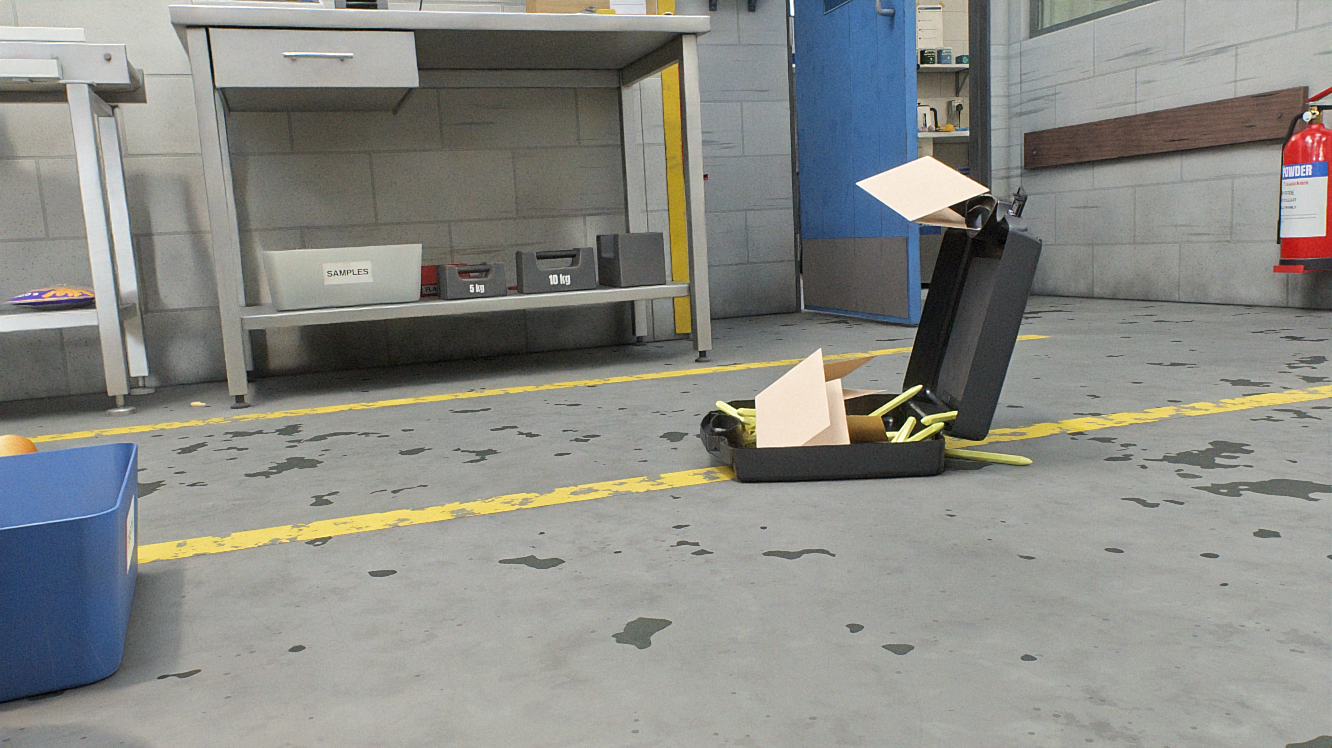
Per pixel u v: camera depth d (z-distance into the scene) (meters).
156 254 2.784
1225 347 2.434
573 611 0.952
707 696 0.764
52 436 2.103
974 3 4.279
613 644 0.871
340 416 2.152
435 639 0.905
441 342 3.054
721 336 3.333
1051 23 4.126
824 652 0.831
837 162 3.672
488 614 0.958
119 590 0.868
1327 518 1.112
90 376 2.764
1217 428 1.575
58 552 0.823
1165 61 3.554
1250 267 3.321
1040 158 4.118
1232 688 0.737
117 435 2.074
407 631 0.928
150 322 2.797
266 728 0.756
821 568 1.033
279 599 1.035
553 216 3.125
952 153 7.793
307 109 2.719
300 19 2.276
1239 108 3.273
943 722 0.707
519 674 0.822
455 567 1.102
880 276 3.424
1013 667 0.786
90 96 2.278
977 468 1.406
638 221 3.135
